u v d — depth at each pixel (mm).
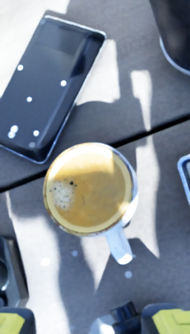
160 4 259
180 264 321
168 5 252
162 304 146
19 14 415
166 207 333
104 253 342
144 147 348
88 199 307
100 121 365
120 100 363
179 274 320
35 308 351
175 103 348
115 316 292
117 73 369
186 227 325
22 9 415
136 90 361
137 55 367
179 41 288
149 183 341
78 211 308
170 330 132
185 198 330
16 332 137
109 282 336
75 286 344
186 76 349
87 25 388
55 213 313
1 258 350
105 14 385
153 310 144
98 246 344
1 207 379
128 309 291
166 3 252
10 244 357
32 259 360
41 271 355
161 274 324
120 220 296
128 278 332
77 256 348
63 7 401
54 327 342
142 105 356
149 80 359
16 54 407
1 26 419
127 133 356
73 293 343
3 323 141
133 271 331
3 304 336
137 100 359
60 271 350
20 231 369
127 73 366
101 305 334
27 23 410
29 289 356
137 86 361
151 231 333
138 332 280
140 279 329
